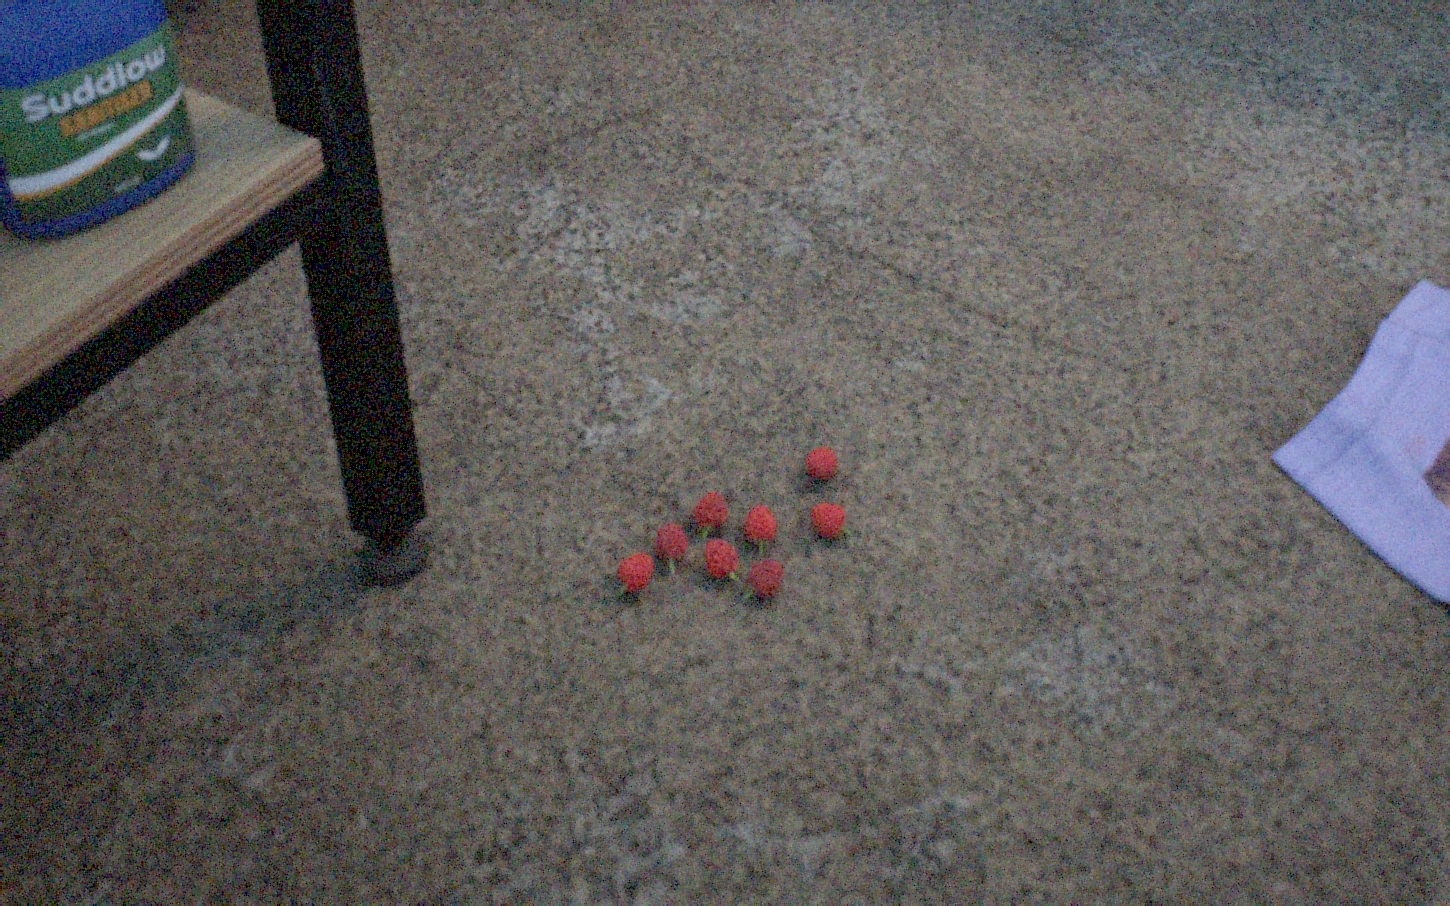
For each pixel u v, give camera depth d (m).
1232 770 0.738
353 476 0.795
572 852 0.700
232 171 0.651
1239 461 0.911
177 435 0.923
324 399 0.950
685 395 0.955
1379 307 1.032
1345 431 0.896
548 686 0.775
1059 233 1.099
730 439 0.923
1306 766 0.740
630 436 0.925
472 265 1.063
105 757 0.739
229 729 0.753
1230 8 1.387
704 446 0.918
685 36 1.337
